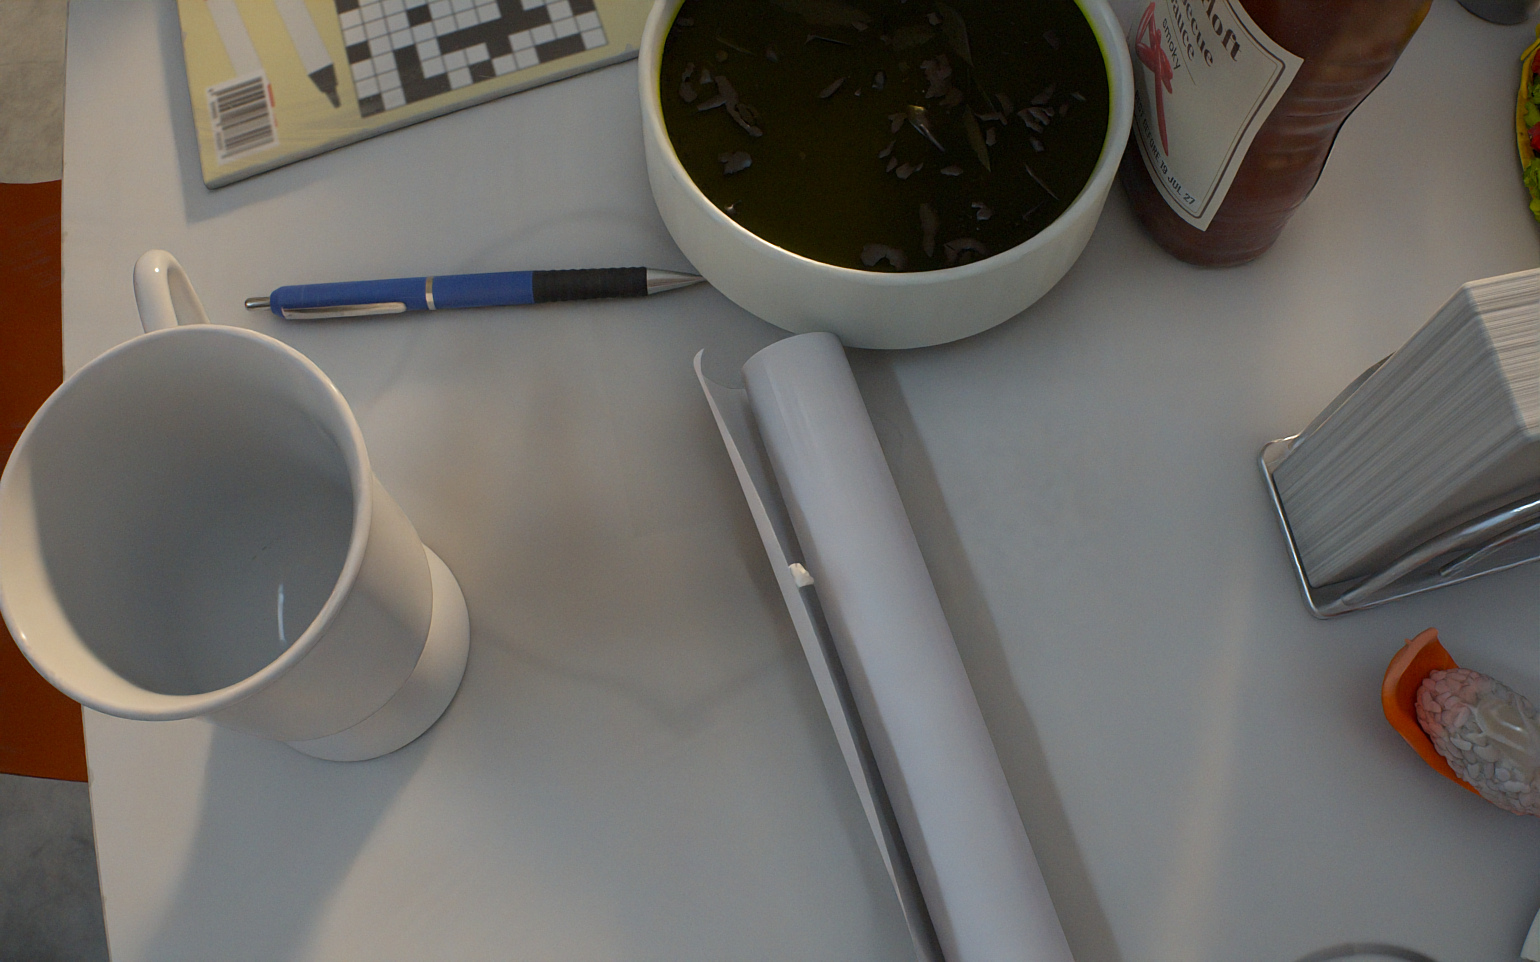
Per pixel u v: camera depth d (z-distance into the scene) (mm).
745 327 402
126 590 298
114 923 345
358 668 287
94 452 275
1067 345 401
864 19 387
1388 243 413
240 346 268
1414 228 415
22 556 256
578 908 348
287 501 341
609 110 427
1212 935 345
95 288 407
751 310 387
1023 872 325
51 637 252
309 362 264
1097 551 380
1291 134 340
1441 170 423
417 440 391
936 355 400
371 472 285
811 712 365
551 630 373
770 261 353
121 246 412
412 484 386
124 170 422
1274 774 359
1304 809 356
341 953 343
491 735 363
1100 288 407
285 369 267
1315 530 361
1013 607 375
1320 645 371
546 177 419
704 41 384
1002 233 363
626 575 378
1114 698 367
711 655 370
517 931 346
